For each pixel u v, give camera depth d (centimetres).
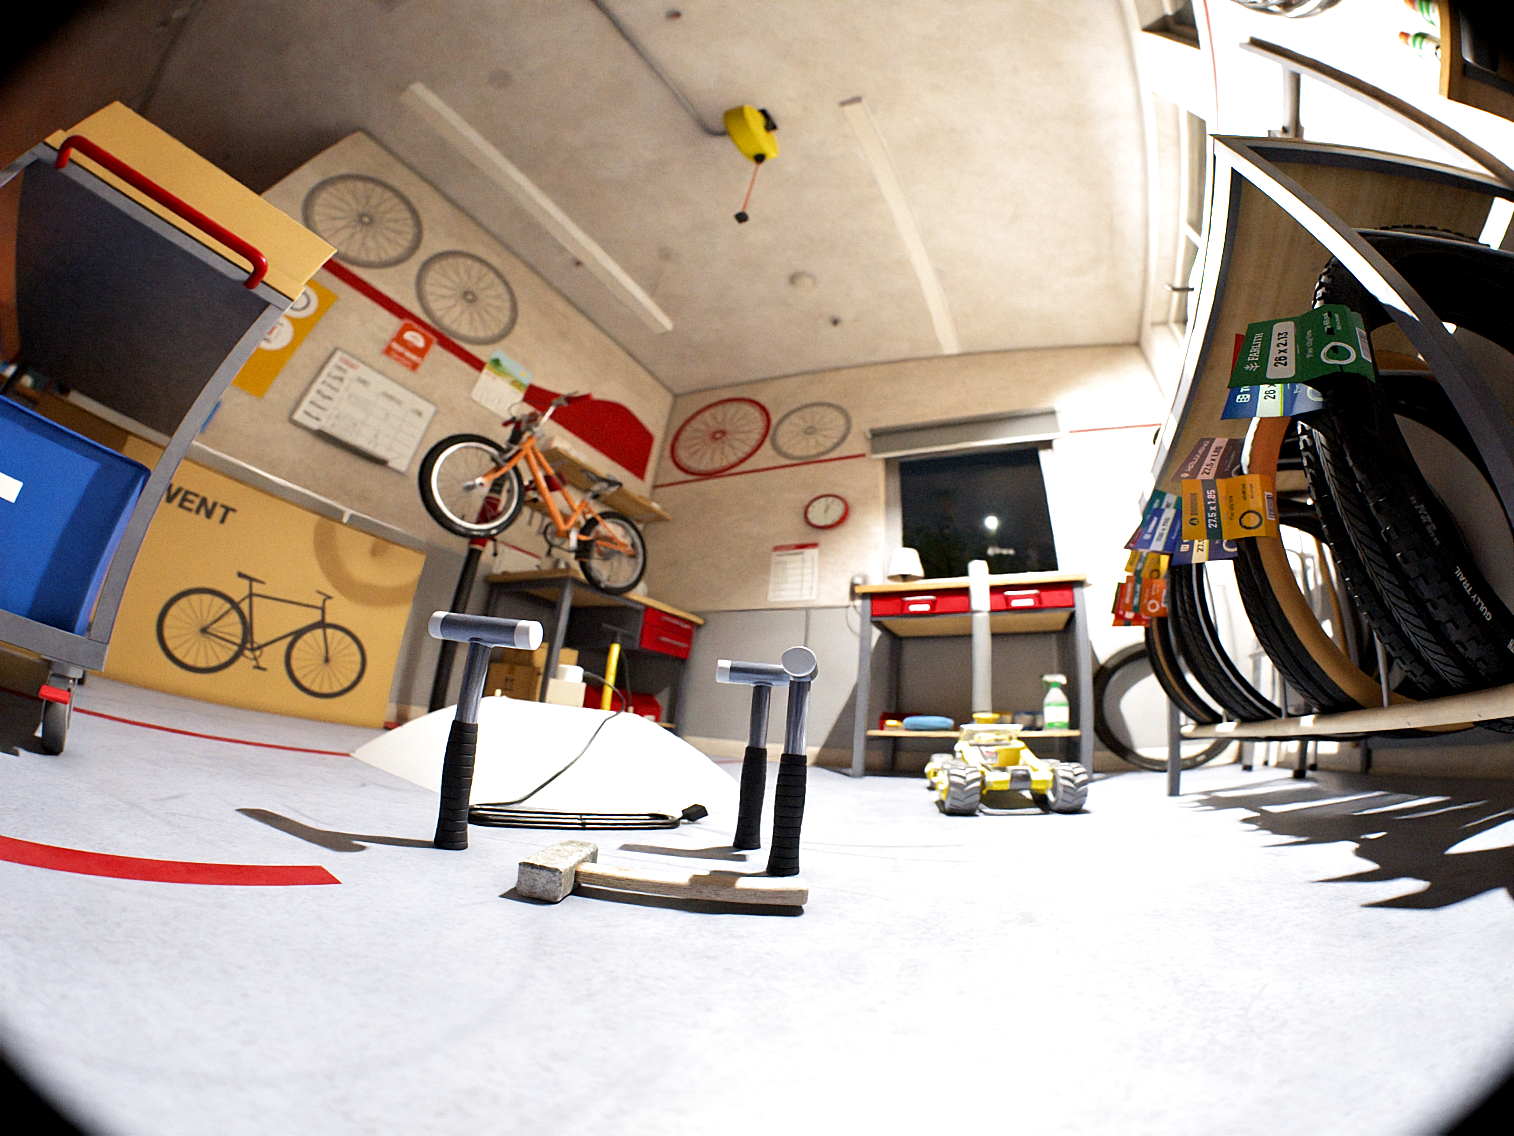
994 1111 11.2
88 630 65.7
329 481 175.6
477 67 126.9
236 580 118.5
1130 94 111.0
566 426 303.9
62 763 23.7
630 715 127.7
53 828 13.5
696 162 193.5
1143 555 110.2
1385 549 28.0
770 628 293.3
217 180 36.4
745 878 45.4
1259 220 43.9
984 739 148.8
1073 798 95.8
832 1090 14.4
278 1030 9.7
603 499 324.2
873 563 283.4
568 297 301.5
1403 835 31.1
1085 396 266.8
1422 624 25.0
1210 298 59.0
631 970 27.3
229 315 51.8
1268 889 31.6
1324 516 35.9
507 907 35.1
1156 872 46.3
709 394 395.5
